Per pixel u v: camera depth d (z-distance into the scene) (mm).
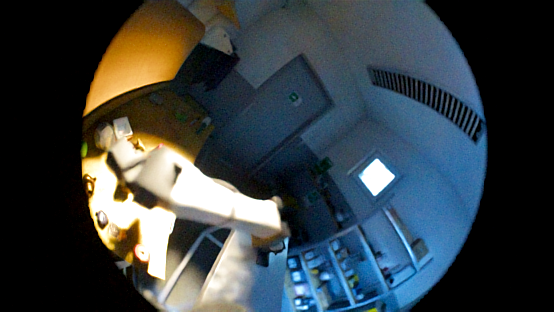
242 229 163
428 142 686
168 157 104
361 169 1632
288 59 1186
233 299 133
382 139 1522
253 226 159
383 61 735
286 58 1174
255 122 1697
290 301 574
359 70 1237
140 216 124
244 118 1619
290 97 1600
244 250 358
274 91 1500
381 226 904
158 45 77
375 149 1599
